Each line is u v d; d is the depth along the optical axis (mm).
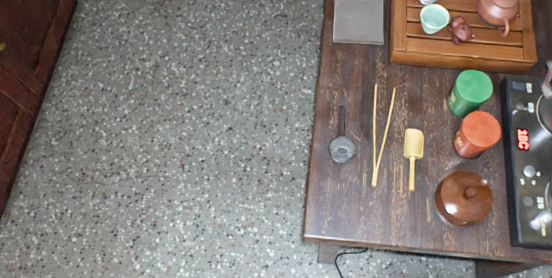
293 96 1884
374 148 1009
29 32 1686
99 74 1905
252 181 1743
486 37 1073
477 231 962
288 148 1797
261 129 1825
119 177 1739
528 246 921
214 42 1975
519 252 947
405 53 1069
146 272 1610
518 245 921
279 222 1686
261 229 1675
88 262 1619
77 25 1995
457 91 992
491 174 1011
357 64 1111
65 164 1754
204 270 1616
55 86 1880
